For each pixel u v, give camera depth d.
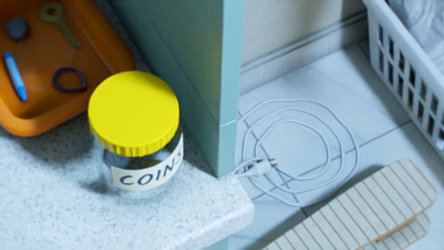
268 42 1.965
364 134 2.009
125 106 0.836
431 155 1.987
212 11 0.729
